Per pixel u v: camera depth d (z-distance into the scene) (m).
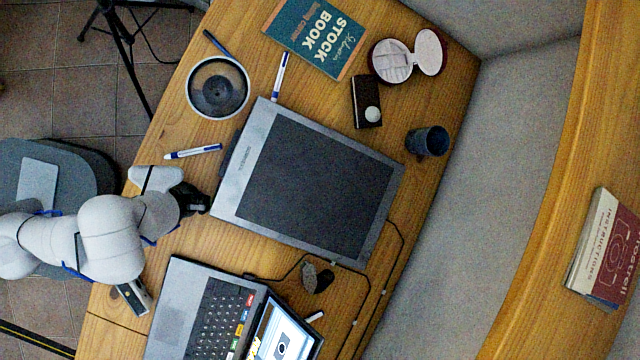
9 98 1.136
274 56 0.736
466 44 0.863
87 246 0.332
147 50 1.305
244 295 0.744
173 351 0.706
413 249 0.878
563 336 0.294
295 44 0.733
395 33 0.814
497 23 0.709
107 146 1.292
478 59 0.894
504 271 0.586
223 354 0.738
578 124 0.273
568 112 0.288
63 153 0.984
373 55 0.774
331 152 0.732
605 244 0.284
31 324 1.222
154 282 0.700
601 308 0.309
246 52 0.718
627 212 0.295
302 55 0.740
